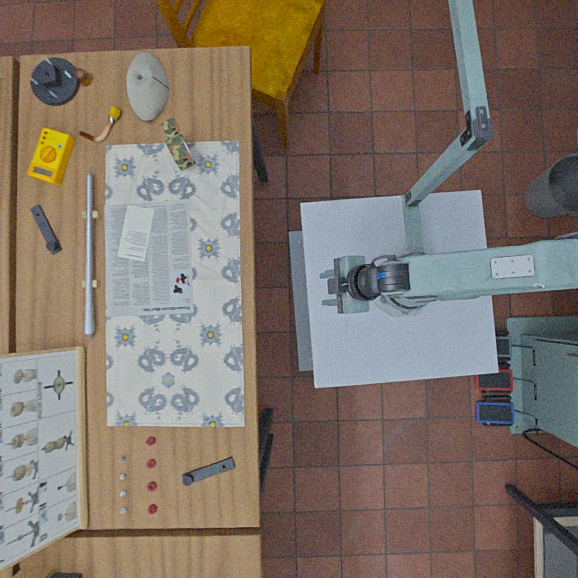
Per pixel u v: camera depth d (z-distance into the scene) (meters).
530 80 1.812
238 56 0.946
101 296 0.924
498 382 1.698
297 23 1.375
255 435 0.913
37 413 0.813
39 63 0.933
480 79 0.607
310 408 1.757
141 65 0.889
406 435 1.752
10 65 0.945
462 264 0.603
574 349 1.370
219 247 0.928
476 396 1.758
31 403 0.803
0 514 0.738
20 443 0.779
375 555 1.733
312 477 1.745
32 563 0.902
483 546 1.734
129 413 0.914
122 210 0.930
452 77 1.812
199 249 0.928
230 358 0.918
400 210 1.107
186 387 0.916
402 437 1.752
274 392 1.759
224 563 0.902
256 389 0.924
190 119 0.940
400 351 1.092
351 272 0.701
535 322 1.748
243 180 0.934
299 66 1.386
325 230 1.105
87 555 0.902
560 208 1.593
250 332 0.921
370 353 1.092
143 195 0.932
